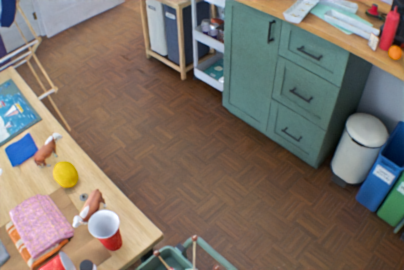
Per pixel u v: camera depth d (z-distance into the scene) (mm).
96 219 819
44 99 2456
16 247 847
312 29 1338
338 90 1444
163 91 2455
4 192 983
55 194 976
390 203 1580
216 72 2382
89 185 1004
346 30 1308
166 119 2256
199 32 2132
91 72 2660
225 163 1996
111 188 996
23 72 2739
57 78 2634
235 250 1622
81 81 2584
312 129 1707
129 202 962
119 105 2367
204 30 2153
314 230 1673
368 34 1240
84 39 3047
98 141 2139
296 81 1623
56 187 999
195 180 1919
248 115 2058
